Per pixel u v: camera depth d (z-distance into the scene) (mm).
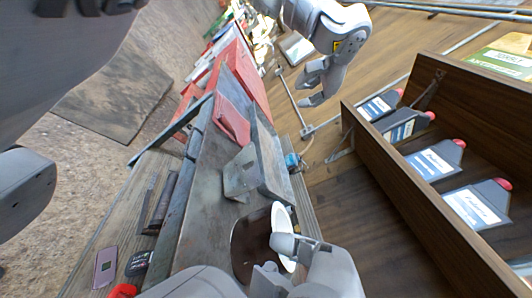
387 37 1013
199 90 1450
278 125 1169
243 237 231
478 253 266
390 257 484
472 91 435
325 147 832
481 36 684
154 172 726
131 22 74
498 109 396
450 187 492
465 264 308
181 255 165
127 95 946
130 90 978
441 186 505
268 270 117
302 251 151
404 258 467
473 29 721
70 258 529
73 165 623
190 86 1335
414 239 476
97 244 480
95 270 448
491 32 669
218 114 360
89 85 780
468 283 324
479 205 365
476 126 462
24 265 451
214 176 270
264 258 205
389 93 583
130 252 543
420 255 453
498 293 258
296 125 1056
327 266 89
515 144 393
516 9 644
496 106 398
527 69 407
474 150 497
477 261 274
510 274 240
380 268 484
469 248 280
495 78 381
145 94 1070
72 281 413
